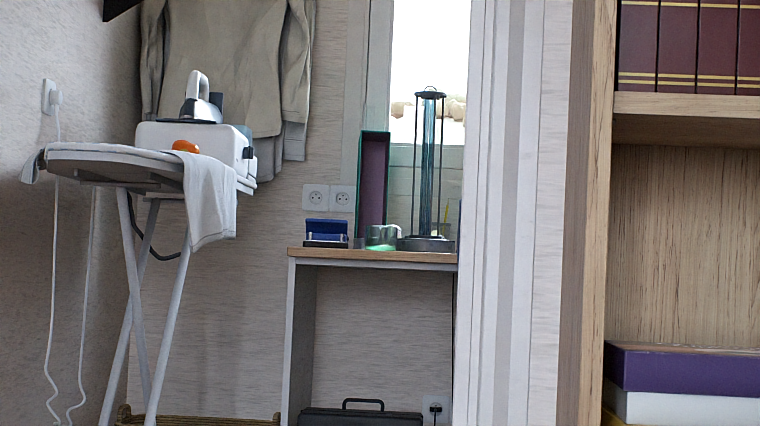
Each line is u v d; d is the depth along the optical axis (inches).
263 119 167.72
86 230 151.89
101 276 158.99
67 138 143.24
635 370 52.04
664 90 53.40
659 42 53.51
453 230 172.48
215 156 142.83
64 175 130.48
